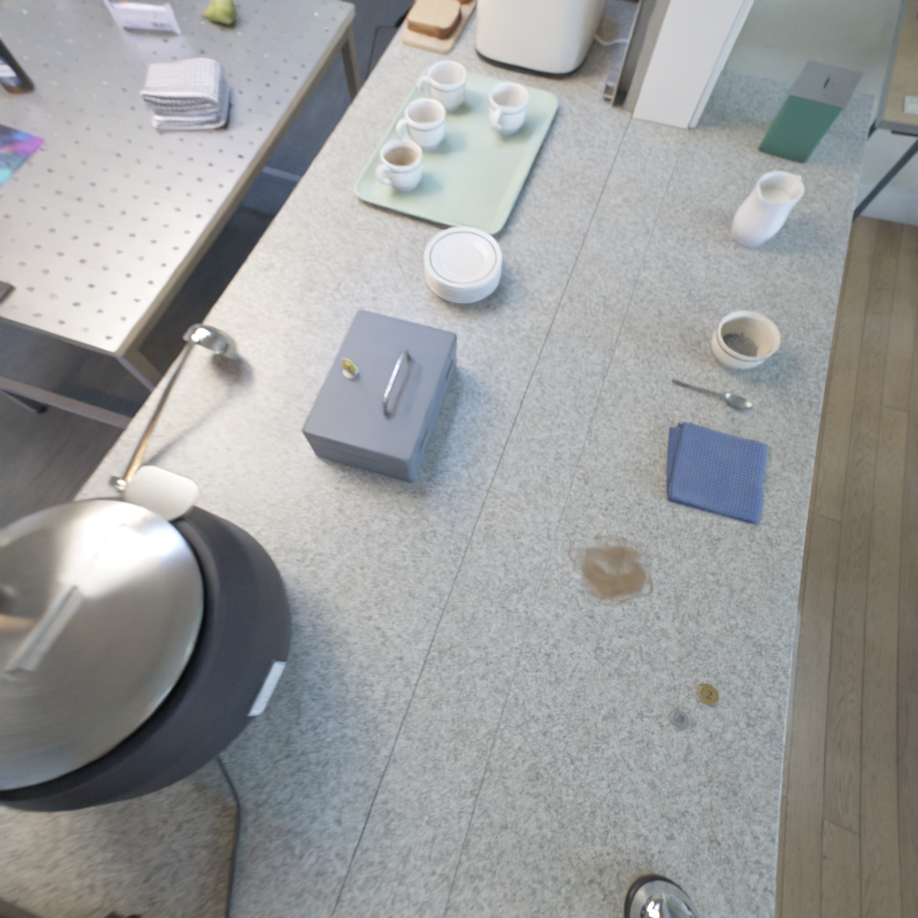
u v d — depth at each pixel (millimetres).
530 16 1166
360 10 2888
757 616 773
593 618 771
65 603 507
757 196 971
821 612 1648
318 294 1011
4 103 1337
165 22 1427
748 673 743
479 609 776
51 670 485
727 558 807
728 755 704
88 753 472
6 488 1812
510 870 655
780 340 892
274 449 880
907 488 1810
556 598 782
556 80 1257
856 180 1119
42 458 1856
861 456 1856
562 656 750
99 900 649
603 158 1156
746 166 1141
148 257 1157
